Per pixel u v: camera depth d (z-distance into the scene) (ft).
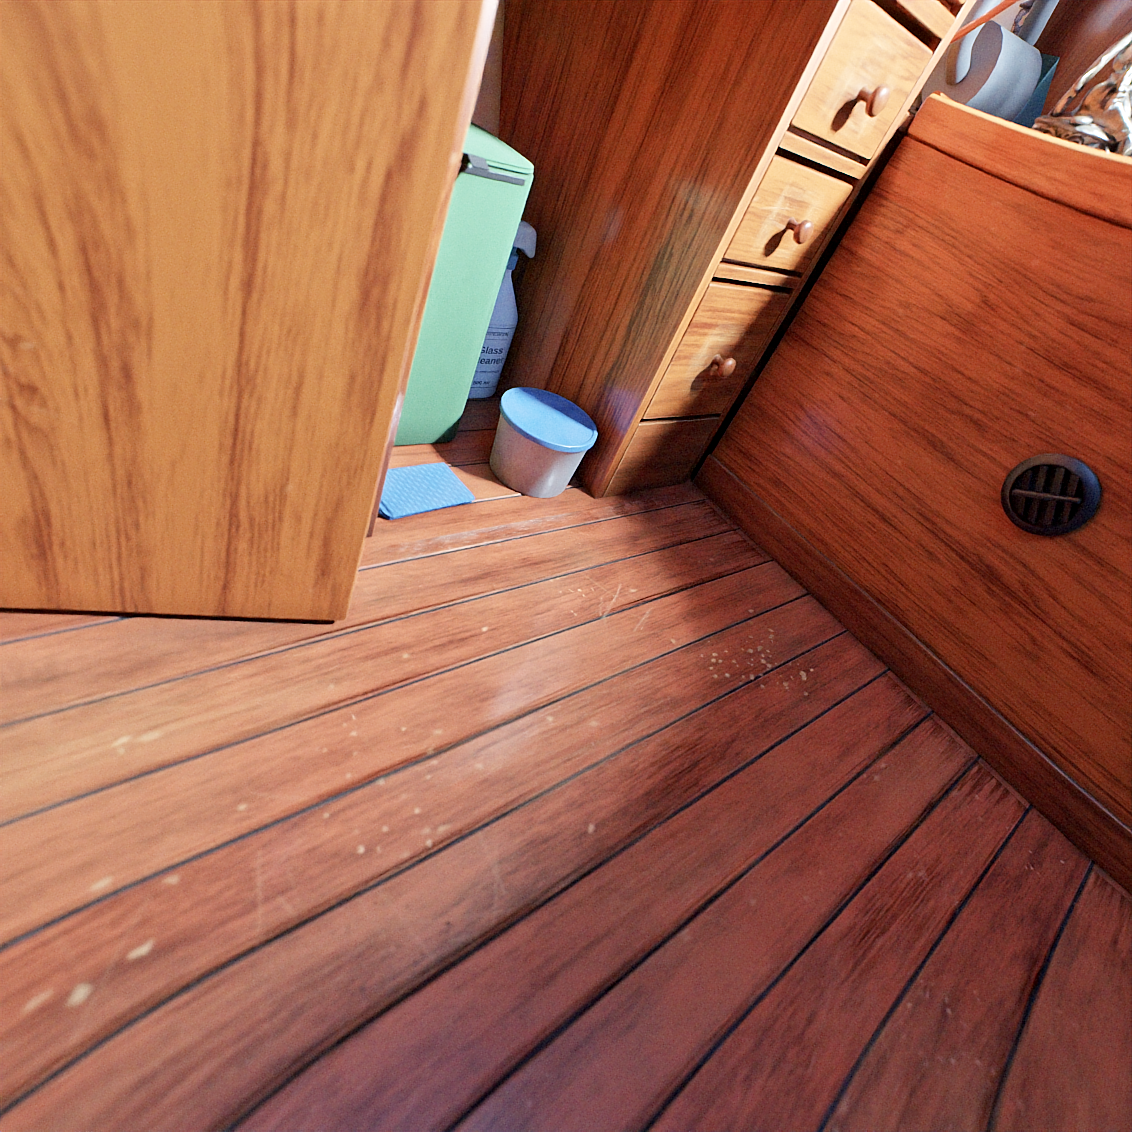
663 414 3.022
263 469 1.632
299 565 1.876
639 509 3.271
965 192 2.518
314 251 1.318
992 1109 1.792
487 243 2.456
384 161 1.241
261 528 1.754
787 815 2.217
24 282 1.238
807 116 2.254
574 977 1.611
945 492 2.766
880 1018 1.825
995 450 2.604
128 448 1.503
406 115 1.199
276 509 1.724
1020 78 3.180
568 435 2.888
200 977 1.356
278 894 1.506
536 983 1.570
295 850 1.585
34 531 1.589
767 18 2.176
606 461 3.082
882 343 2.837
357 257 1.347
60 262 1.227
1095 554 2.434
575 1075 1.466
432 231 1.354
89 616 1.817
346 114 1.176
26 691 1.623
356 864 1.613
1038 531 2.523
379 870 1.623
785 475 3.281
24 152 1.127
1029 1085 1.873
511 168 2.308
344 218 1.291
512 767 1.961
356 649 2.060
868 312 2.855
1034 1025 2.003
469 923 1.612
